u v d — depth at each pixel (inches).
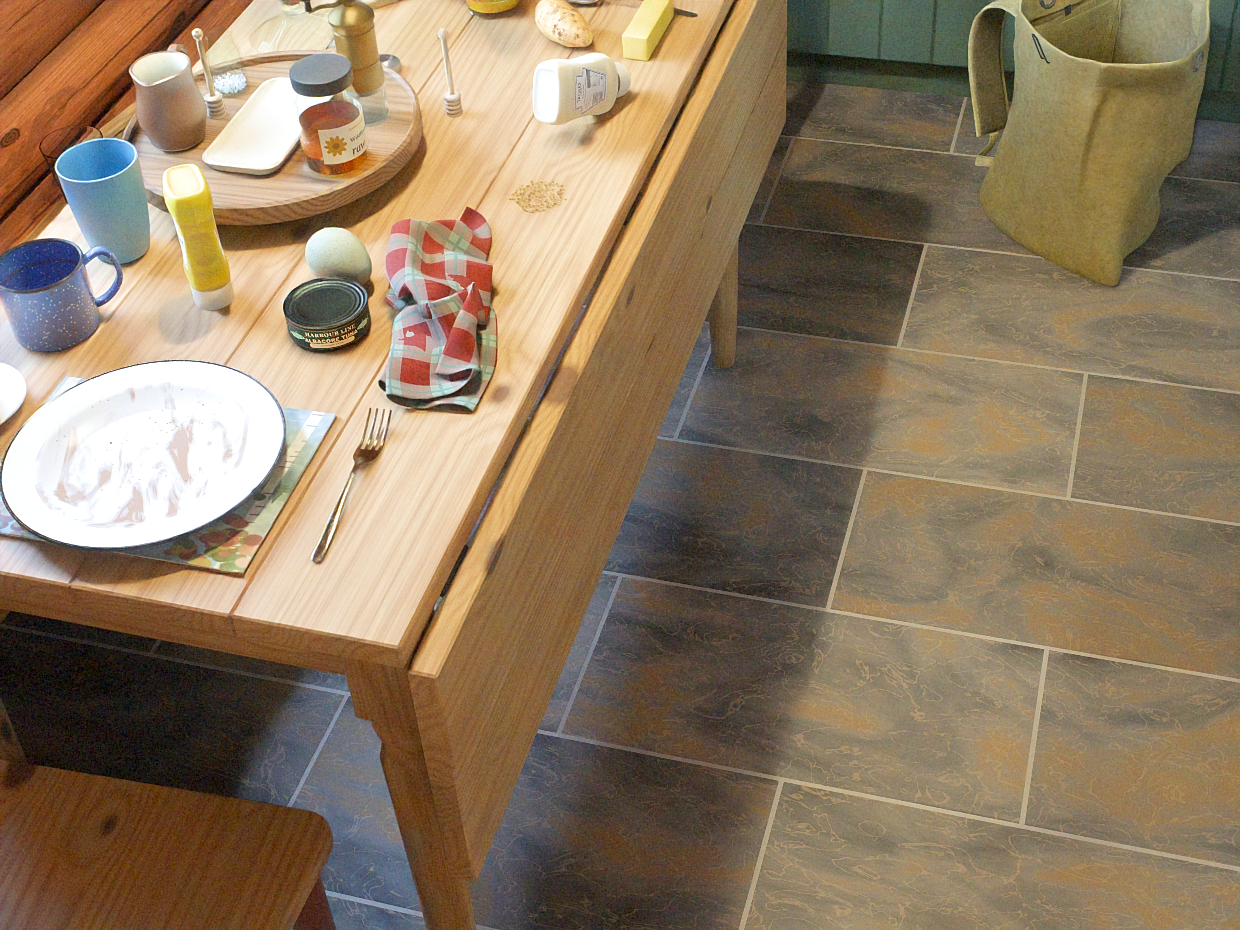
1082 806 85.25
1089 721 89.13
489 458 62.48
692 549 100.01
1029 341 112.41
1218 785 85.72
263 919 62.36
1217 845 83.14
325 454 63.16
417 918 82.63
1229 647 92.28
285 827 65.32
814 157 130.12
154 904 63.10
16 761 74.27
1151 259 118.26
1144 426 105.68
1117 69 104.67
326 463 62.77
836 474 104.05
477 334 67.50
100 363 67.94
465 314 66.17
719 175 87.02
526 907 82.74
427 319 66.48
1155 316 113.61
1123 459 103.61
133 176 70.56
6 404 65.49
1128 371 109.62
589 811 86.69
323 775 89.32
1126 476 102.50
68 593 59.18
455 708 58.80
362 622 56.81
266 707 92.95
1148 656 92.13
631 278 73.08
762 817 85.83
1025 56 110.75
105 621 64.56
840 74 137.05
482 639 60.56
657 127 78.65
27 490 61.19
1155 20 114.65
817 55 136.50
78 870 64.40
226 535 59.97
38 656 96.66
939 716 89.92
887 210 124.39
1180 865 82.43
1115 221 113.29
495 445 62.99
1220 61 124.91
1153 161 110.97
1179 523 99.36
